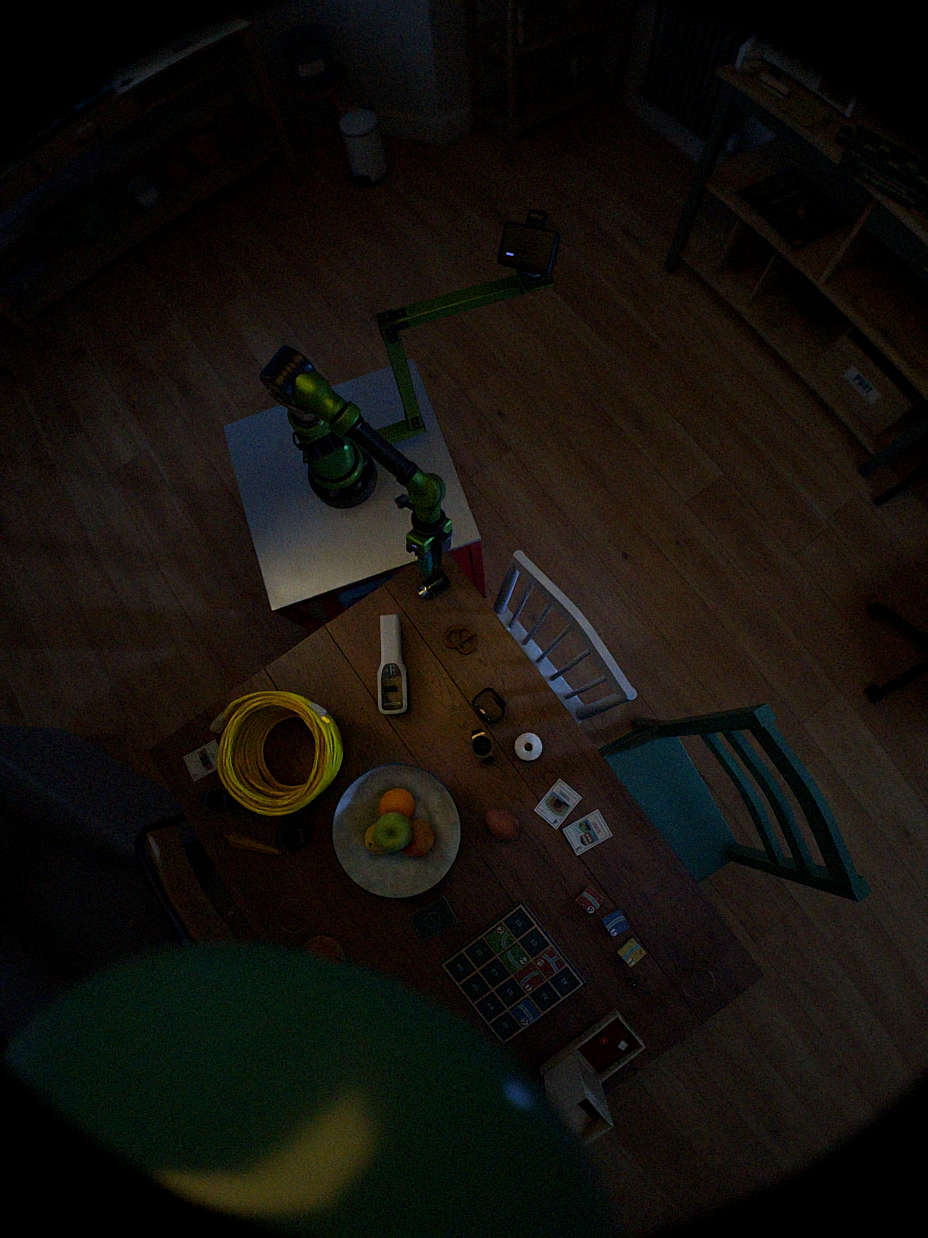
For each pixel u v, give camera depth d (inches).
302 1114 7.93
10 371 94.49
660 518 82.37
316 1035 9.01
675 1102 66.70
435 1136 8.23
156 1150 7.05
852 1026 67.09
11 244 91.23
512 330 89.81
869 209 55.75
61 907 56.59
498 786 48.17
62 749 61.09
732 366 86.74
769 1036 67.71
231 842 47.12
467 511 55.74
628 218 93.49
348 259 94.45
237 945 10.63
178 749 50.14
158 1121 7.49
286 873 47.59
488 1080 9.25
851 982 68.37
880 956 68.76
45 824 51.11
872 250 68.53
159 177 90.45
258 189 99.35
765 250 83.35
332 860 47.63
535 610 80.63
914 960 68.23
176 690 80.98
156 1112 7.62
